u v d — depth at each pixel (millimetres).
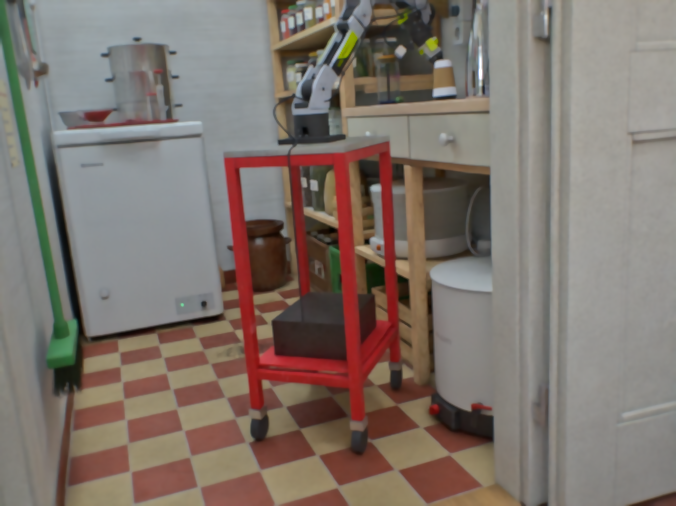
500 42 1165
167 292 2568
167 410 1876
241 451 1617
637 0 1081
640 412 1255
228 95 3081
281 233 3120
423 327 1883
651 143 1149
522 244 1205
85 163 2365
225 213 3184
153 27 2900
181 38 2953
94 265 2445
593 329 1172
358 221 2260
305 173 2967
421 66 2407
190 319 2717
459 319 1554
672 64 1108
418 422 1701
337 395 1896
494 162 1238
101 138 2334
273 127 3192
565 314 1155
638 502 1309
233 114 3106
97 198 2403
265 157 1466
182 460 1594
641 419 1255
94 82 2853
